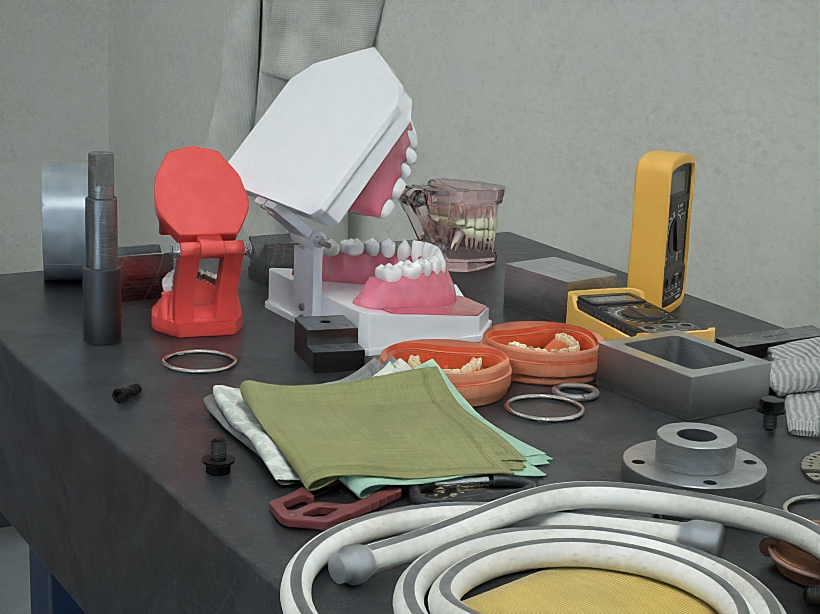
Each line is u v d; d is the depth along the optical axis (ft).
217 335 4.171
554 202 5.895
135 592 3.302
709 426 3.277
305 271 4.208
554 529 2.828
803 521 2.730
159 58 9.204
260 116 7.110
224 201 4.142
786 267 4.855
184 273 4.065
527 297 4.525
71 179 4.560
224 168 4.200
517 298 4.560
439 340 3.899
